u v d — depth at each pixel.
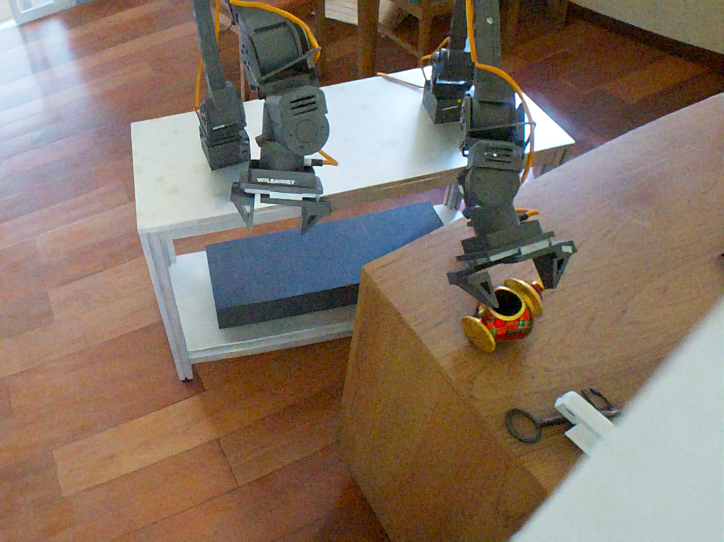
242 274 1.511
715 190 0.757
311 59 0.652
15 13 3.813
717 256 0.679
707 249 0.688
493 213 0.628
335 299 1.433
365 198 1.120
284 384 1.459
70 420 1.507
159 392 1.525
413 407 0.762
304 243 1.546
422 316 0.717
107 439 1.440
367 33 2.221
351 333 1.417
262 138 0.689
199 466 1.328
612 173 0.822
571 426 0.562
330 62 2.677
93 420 1.494
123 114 2.698
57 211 2.244
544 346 0.637
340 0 2.947
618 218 0.754
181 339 1.394
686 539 0.076
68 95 2.946
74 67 3.178
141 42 3.248
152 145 1.362
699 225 0.718
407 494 0.872
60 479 1.370
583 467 0.088
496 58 0.695
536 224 0.614
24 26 3.795
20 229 2.202
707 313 0.626
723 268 0.665
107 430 1.461
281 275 1.477
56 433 1.481
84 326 1.768
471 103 0.679
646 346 0.610
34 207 2.292
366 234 1.517
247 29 0.705
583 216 0.772
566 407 0.538
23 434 1.496
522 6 2.709
